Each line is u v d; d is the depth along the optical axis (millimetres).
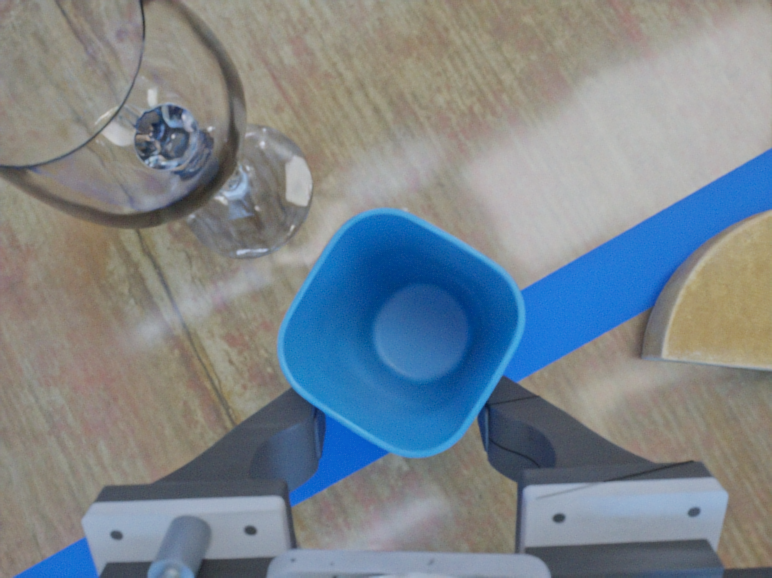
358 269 219
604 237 272
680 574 126
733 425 261
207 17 302
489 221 279
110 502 133
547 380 271
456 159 282
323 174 289
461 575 112
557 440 164
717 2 274
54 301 300
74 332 298
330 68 293
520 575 113
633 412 266
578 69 279
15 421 298
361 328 263
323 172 289
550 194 276
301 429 180
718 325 236
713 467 260
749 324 235
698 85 272
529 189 278
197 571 121
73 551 290
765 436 259
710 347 235
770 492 257
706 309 237
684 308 238
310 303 193
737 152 268
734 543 257
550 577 117
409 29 289
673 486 130
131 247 297
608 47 278
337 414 180
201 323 291
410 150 285
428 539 272
